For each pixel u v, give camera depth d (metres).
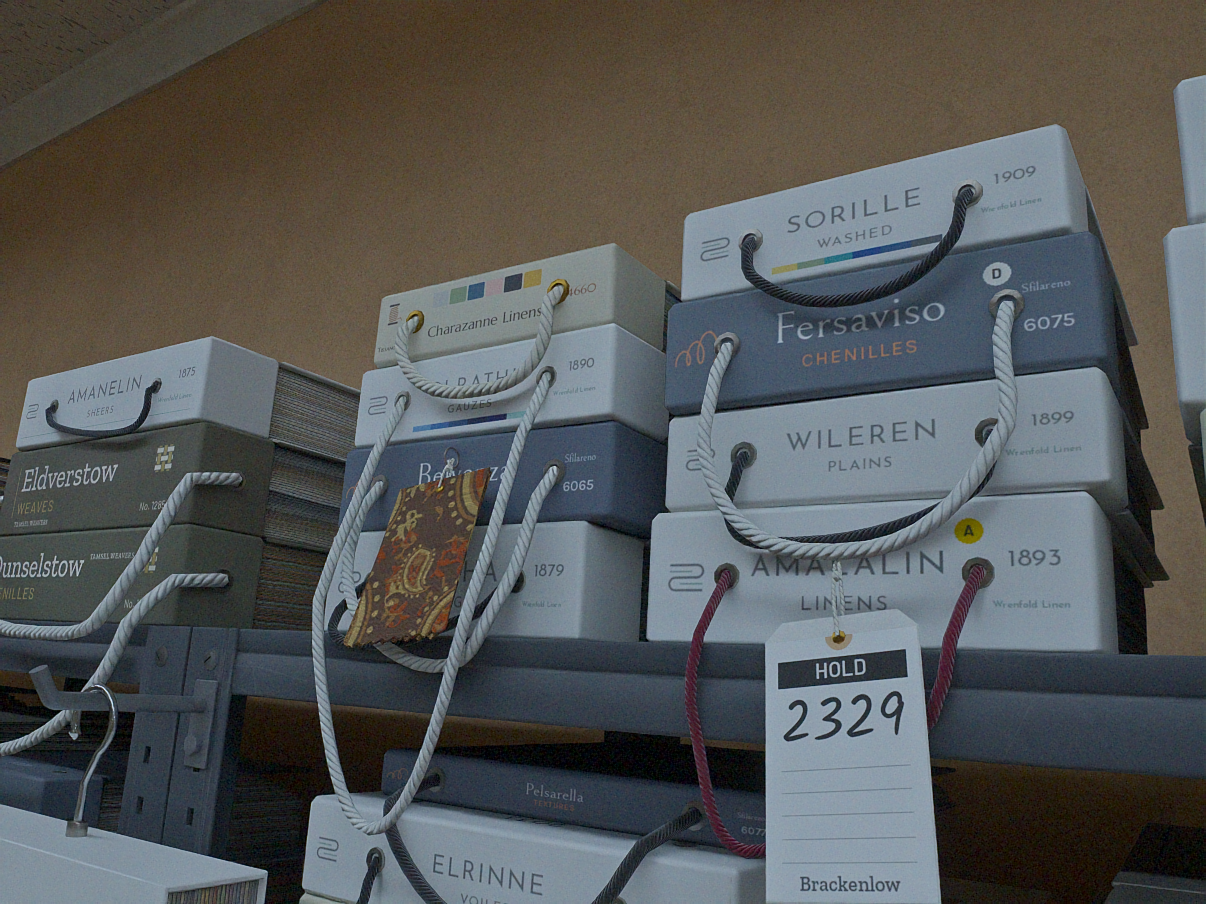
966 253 0.334
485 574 0.381
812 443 0.350
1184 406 0.290
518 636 0.407
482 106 1.289
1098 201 0.816
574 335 0.424
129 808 0.489
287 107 1.558
